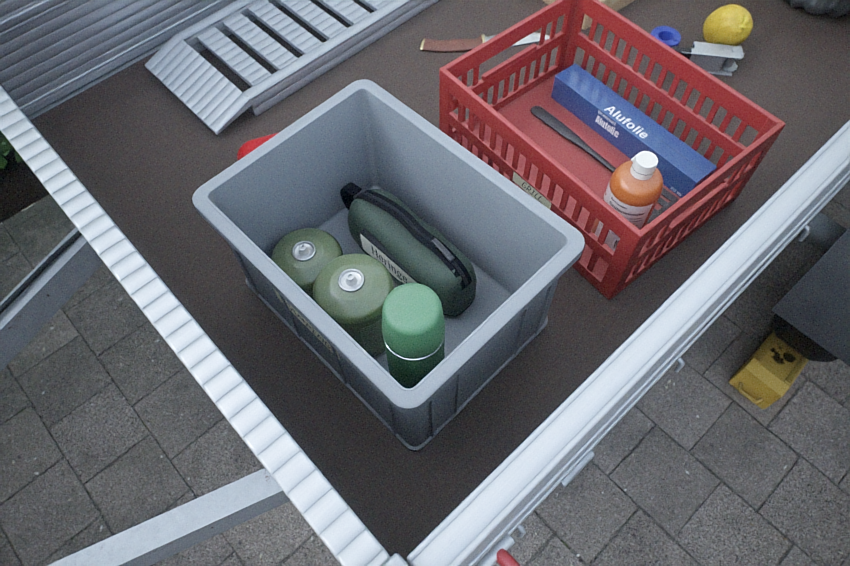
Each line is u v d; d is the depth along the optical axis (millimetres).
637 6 1271
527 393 871
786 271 1530
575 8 1063
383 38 1244
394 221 889
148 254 1004
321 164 912
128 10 1165
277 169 850
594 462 1315
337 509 475
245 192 832
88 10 1116
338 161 938
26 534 1275
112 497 1307
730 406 1366
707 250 978
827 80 1153
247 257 736
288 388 885
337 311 792
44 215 1679
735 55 1134
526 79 1126
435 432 832
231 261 993
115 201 1060
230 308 951
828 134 1089
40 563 1248
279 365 902
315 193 946
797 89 1144
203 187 788
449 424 852
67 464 1344
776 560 1212
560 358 896
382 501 805
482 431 846
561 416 506
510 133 897
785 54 1190
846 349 1100
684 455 1316
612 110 1054
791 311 1141
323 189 955
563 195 881
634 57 1198
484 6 1284
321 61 1172
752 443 1325
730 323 1465
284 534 1261
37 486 1323
